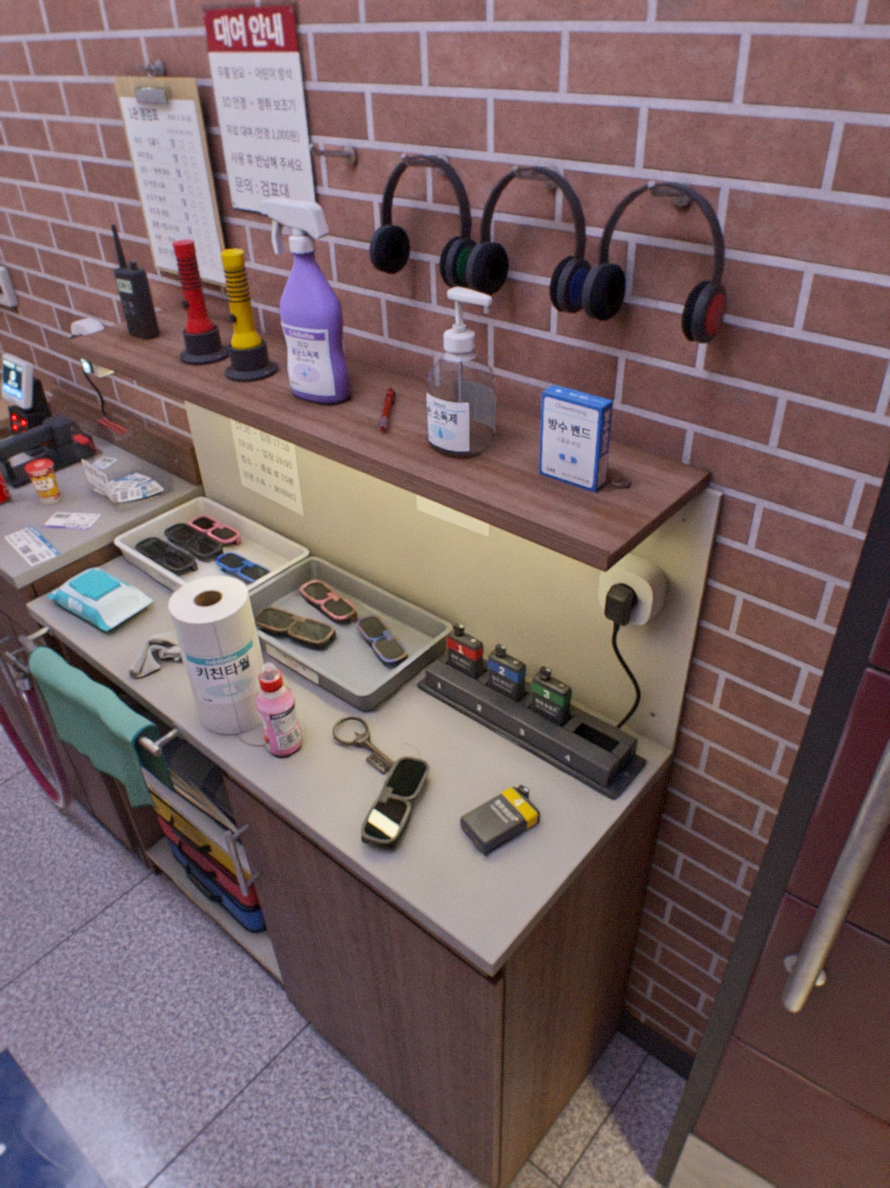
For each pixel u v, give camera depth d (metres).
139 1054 1.785
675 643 1.147
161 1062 1.770
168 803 1.767
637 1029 1.735
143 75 1.331
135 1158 1.618
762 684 1.096
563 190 0.901
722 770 1.218
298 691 1.384
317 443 1.093
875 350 0.809
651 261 0.919
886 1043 0.972
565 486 0.975
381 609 1.535
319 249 1.256
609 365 1.019
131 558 1.684
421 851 1.122
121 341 1.439
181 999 1.884
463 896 1.065
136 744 1.438
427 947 1.125
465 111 0.981
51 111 1.555
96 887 2.131
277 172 1.230
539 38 0.879
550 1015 1.295
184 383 1.272
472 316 1.124
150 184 1.421
